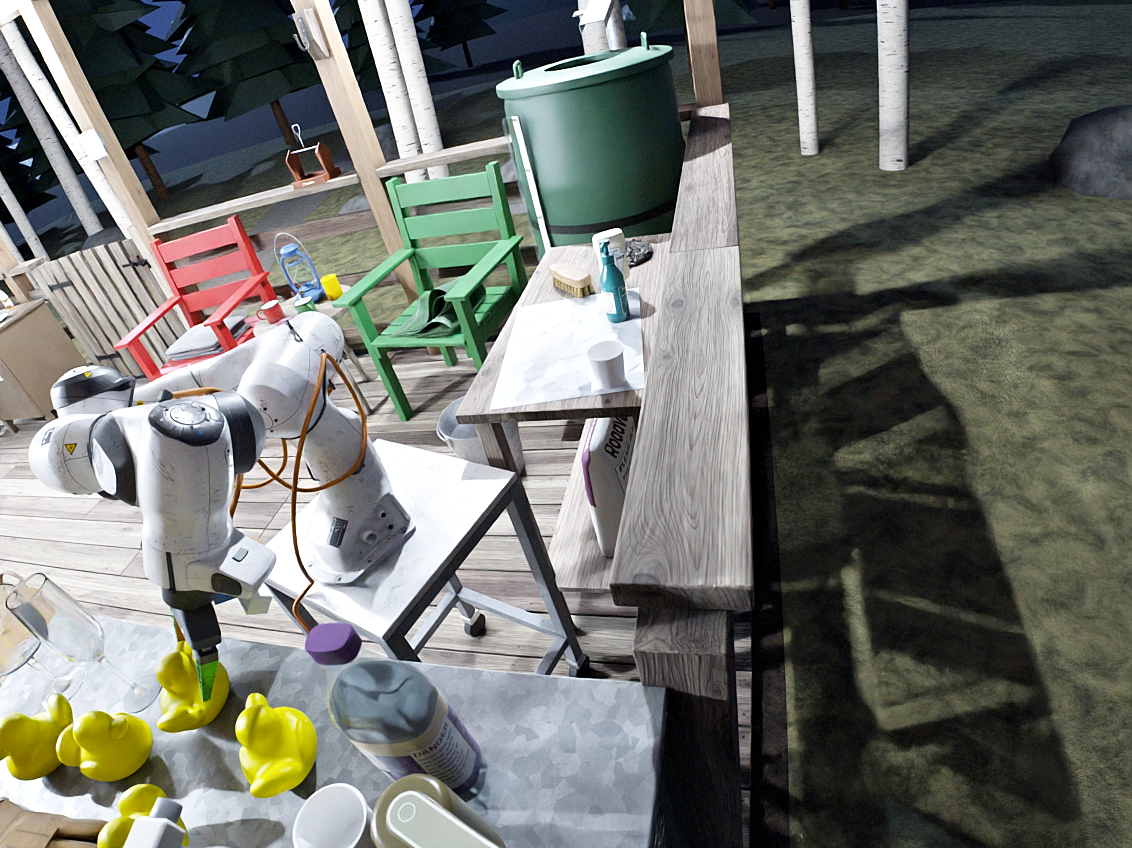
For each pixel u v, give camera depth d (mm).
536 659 1611
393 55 4442
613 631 1629
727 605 555
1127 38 6372
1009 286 2527
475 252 2556
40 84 4662
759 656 1489
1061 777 1079
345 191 7230
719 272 1038
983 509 1661
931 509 1709
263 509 2415
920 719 1263
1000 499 1672
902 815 1120
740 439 692
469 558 1961
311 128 15444
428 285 2787
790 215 3638
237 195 9311
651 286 1417
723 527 596
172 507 531
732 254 1085
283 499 2439
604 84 1639
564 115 1688
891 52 3513
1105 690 1182
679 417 748
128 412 571
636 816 497
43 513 2801
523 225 4552
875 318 2556
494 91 12106
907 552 1617
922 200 3438
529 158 1847
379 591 960
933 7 10997
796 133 5068
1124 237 2649
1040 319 2291
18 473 3239
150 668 742
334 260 4978
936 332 2380
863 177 3919
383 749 460
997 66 5951
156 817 332
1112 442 1718
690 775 723
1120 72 5099
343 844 518
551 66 1899
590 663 1566
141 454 525
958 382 2113
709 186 1411
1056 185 3262
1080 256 2597
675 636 554
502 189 2385
